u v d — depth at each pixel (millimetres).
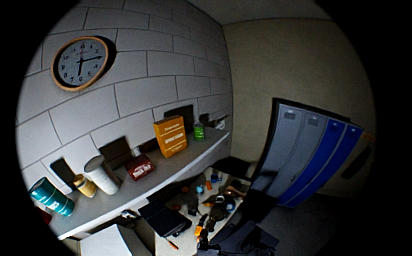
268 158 893
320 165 361
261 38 605
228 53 1058
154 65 450
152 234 339
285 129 673
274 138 788
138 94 443
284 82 756
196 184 980
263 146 1313
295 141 612
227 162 1872
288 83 720
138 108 466
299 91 645
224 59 1016
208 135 716
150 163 395
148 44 350
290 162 687
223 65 1021
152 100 520
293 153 648
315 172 408
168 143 487
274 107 1005
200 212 625
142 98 469
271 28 399
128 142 454
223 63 1013
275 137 778
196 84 759
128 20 151
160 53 440
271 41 545
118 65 288
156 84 508
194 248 246
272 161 863
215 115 1084
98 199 166
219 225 460
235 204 653
